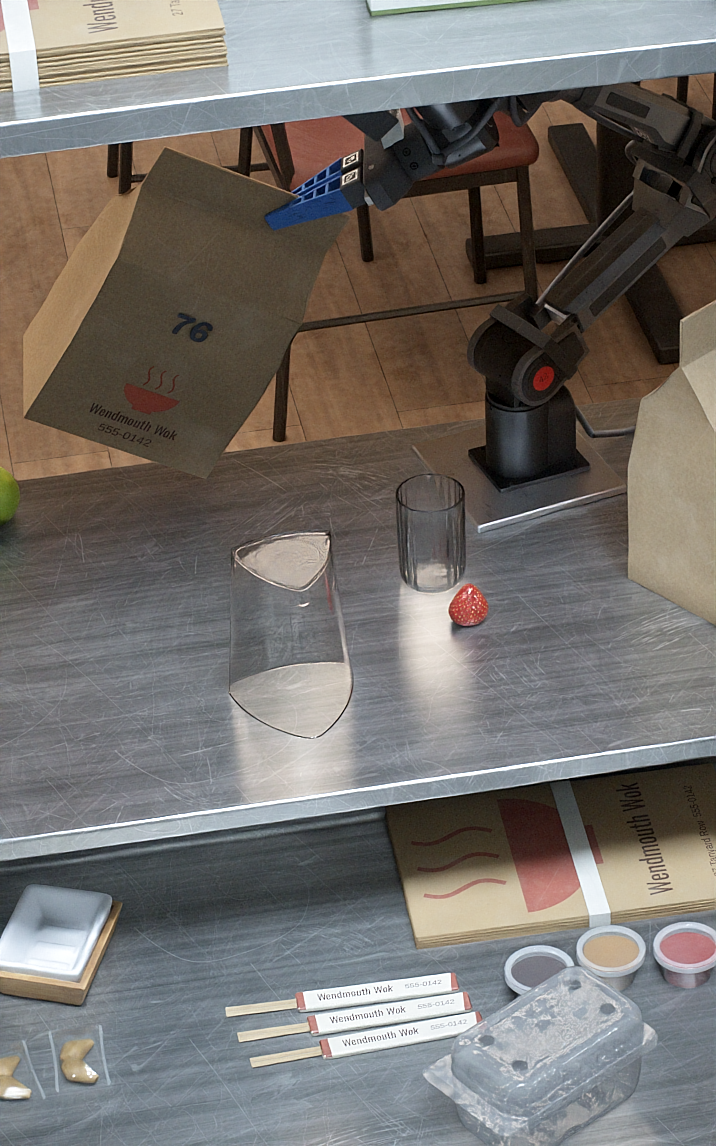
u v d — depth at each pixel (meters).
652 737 2.924
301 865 3.133
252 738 2.949
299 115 2.432
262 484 3.284
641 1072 2.878
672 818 3.139
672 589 3.080
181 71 2.448
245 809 2.872
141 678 3.029
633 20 2.488
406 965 3.009
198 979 3.006
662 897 3.046
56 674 3.040
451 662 3.028
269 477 3.293
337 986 2.990
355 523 3.220
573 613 3.082
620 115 3.100
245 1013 2.961
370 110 2.440
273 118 2.430
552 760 2.904
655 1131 2.817
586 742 2.922
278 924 3.064
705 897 3.042
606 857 3.097
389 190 3.011
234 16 2.523
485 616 3.068
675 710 2.954
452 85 2.440
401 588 3.127
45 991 2.971
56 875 3.136
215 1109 2.865
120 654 3.061
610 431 3.307
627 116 3.105
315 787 2.888
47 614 3.118
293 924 3.063
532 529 3.198
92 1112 2.868
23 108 2.411
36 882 3.128
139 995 2.991
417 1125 2.838
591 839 3.119
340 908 3.079
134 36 2.426
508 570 3.144
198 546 3.200
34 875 3.137
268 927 3.061
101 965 3.027
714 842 3.107
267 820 2.883
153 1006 2.978
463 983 2.986
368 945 3.034
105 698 3.007
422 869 3.095
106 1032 2.952
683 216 3.204
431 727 2.950
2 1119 2.865
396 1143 2.821
